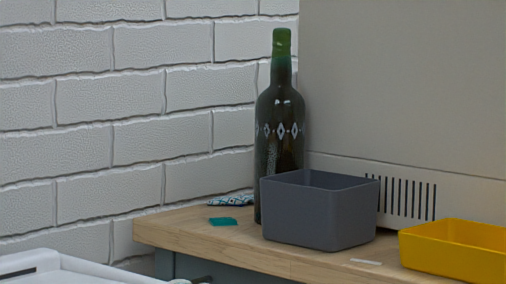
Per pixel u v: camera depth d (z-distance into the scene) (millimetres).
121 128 1878
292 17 2162
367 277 1594
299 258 1669
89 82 1819
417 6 1713
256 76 2106
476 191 1679
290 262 1680
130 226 1917
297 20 2173
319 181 1818
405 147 1751
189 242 1809
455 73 1683
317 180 1820
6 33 1693
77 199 1827
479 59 1655
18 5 1703
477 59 1657
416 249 1584
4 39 1692
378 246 1728
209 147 2035
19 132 1730
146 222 1867
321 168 1858
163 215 1908
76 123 1808
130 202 1911
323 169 1855
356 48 1791
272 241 1747
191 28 1971
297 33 2177
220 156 2058
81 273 1562
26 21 1717
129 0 1861
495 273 1505
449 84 1691
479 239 1662
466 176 1688
